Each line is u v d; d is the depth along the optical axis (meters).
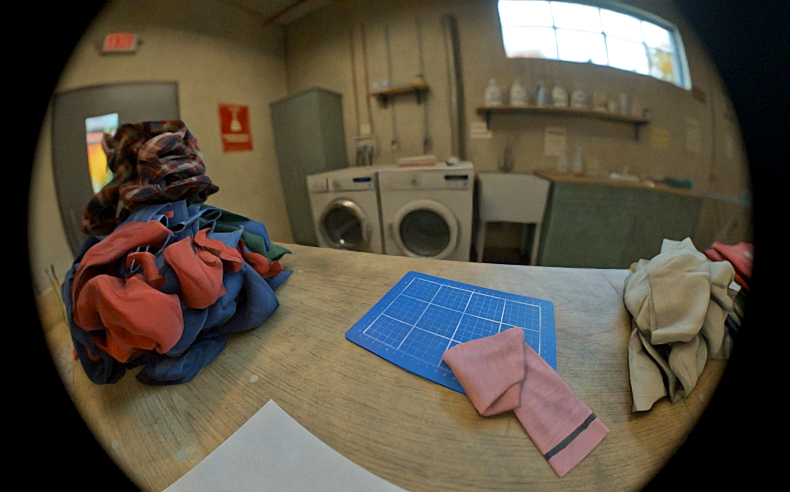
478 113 1.868
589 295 0.246
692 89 0.711
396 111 2.137
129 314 0.099
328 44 2.077
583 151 1.604
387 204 1.614
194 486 0.056
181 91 1.242
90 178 0.658
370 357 0.212
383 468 0.105
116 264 0.149
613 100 1.299
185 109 1.326
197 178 0.282
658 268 0.136
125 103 0.801
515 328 0.201
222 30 1.395
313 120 2.021
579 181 1.242
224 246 0.233
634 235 1.168
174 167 0.236
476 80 1.756
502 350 0.180
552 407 0.122
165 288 0.159
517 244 2.168
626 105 1.170
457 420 0.138
